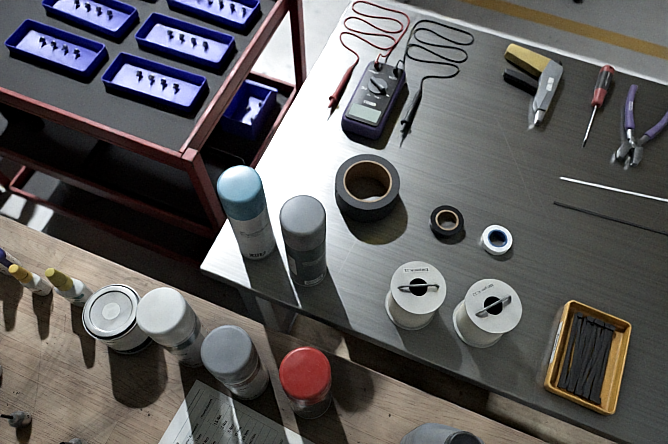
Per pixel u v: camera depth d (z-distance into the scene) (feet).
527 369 2.664
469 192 3.130
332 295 2.831
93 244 6.160
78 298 2.711
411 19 3.775
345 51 3.628
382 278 2.878
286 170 3.186
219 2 4.020
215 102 3.499
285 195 3.107
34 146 4.813
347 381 2.692
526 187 3.150
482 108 3.417
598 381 2.619
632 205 3.102
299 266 2.601
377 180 3.161
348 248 2.957
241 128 4.749
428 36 3.701
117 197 4.482
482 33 3.720
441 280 2.563
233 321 2.827
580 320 2.755
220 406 2.627
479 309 2.499
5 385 2.664
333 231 3.004
